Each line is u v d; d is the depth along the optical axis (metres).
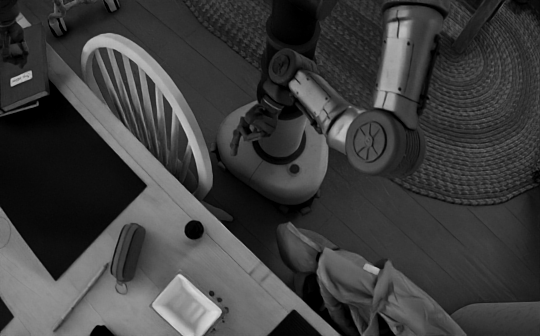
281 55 0.648
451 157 1.700
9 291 0.793
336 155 1.698
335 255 0.744
